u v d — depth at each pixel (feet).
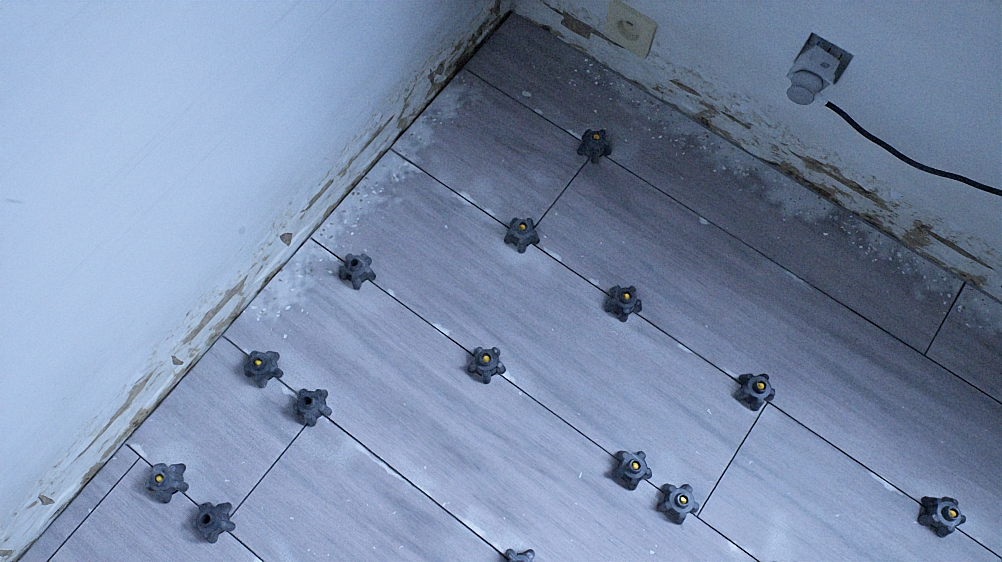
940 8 2.886
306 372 3.791
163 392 3.707
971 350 3.830
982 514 3.551
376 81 3.735
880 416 3.712
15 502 3.239
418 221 4.083
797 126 3.855
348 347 3.836
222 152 3.039
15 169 2.257
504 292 3.940
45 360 2.870
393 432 3.686
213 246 3.374
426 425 3.697
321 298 3.929
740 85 3.878
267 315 3.896
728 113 4.089
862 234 4.055
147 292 3.161
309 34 3.069
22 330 2.674
